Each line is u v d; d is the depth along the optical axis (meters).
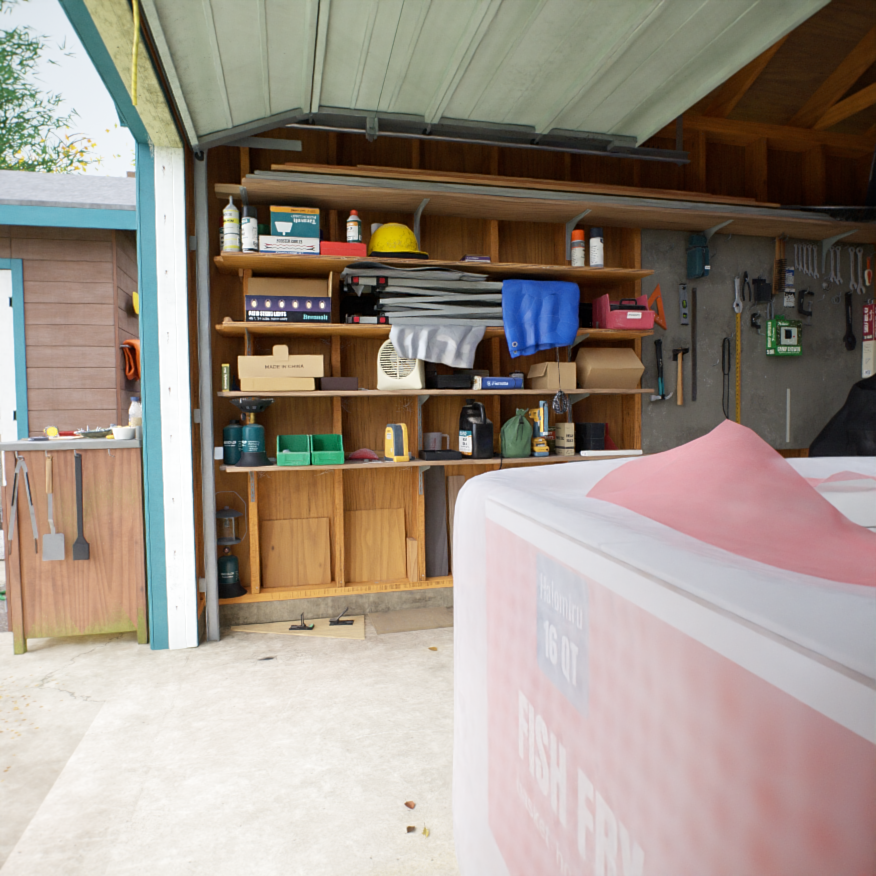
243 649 2.686
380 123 2.834
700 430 3.517
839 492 0.432
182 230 2.630
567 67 2.442
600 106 2.749
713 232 3.400
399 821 1.539
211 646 2.724
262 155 3.068
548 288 3.005
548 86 2.587
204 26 1.933
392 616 3.055
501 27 2.179
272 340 3.113
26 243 4.334
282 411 3.137
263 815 1.566
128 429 2.740
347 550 3.199
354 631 2.879
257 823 1.535
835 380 3.718
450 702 2.173
